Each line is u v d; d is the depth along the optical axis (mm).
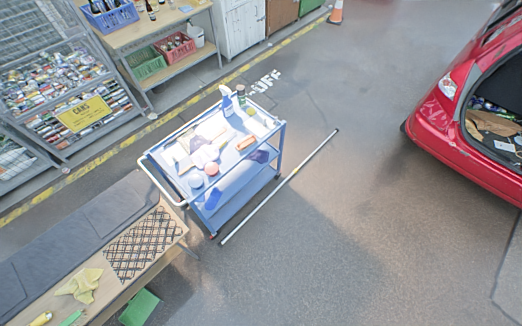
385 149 2576
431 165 2467
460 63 1842
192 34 3029
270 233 2081
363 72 3283
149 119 2799
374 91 3075
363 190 2309
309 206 2218
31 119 2125
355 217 2162
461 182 2360
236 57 3459
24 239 2046
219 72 3273
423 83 3163
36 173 2301
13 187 2223
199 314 1757
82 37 1921
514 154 1907
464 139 1877
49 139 2217
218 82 3159
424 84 3152
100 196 1478
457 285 1866
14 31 2481
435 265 1945
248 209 2200
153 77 2731
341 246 2023
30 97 2266
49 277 1237
